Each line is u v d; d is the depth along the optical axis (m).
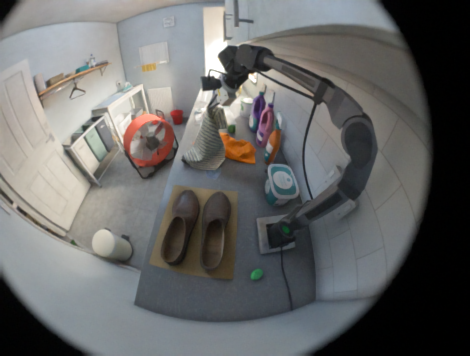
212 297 0.225
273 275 0.250
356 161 0.093
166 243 0.345
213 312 0.182
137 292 0.223
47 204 0.765
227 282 0.261
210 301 0.214
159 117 1.600
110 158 2.052
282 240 0.275
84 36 1.038
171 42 1.922
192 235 0.392
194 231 0.403
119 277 0.419
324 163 0.333
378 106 0.095
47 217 0.712
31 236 0.153
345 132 0.105
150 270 0.293
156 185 1.627
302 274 0.217
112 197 1.467
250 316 0.151
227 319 0.156
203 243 0.347
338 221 0.211
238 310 0.177
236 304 0.196
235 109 1.117
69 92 1.172
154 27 1.707
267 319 0.119
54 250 0.232
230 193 0.513
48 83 0.739
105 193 1.507
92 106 1.687
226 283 0.259
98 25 1.179
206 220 0.379
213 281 0.268
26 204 0.480
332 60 0.146
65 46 0.808
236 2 0.158
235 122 0.938
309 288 0.162
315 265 0.220
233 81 0.320
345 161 0.232
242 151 0.663
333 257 0.166
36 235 0.200
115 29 1.610
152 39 1.878
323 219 0.283
